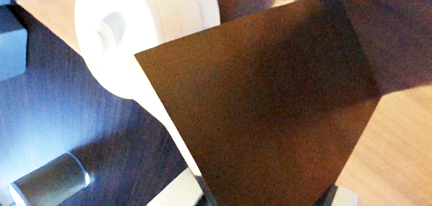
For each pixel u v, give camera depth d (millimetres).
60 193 2652
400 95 163
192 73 75
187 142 69
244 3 199
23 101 3000
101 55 198
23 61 2440
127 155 2114
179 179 76
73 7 328
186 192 74
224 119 78
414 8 140
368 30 158
